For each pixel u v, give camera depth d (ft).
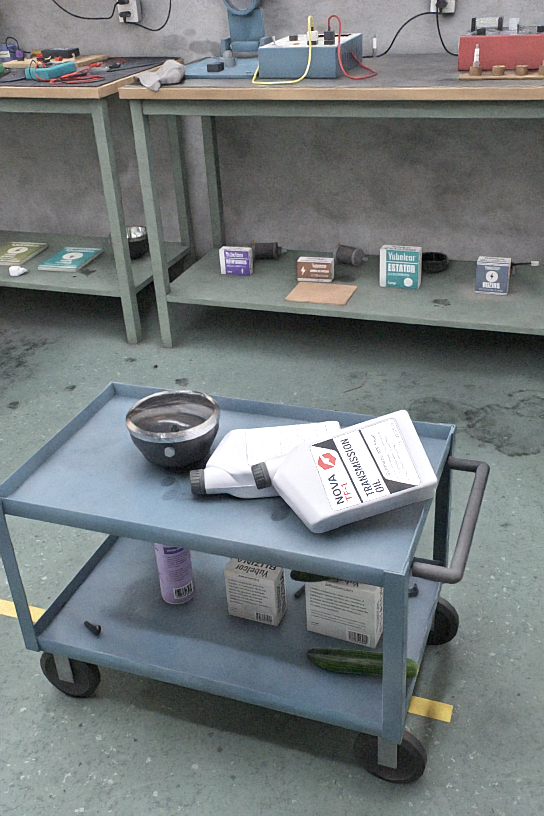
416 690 5.311
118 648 5.090
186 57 10.154
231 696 4.710
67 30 10.512
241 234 11.033
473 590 6.063
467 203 9.838
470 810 4.591
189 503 4.592
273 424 5.272
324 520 4.161
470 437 7.837
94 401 5.488
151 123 10.719
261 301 9.267
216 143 10.336
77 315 10.930
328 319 10.366
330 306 9.035
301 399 8.651
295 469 4.282
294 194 10.515
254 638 5.095
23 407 8.843
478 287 9.062
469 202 9.824
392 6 9.111
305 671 4.848
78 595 5.521
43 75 9.038
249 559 4.150
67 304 11.280
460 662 5.489
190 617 5.283
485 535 6.590
